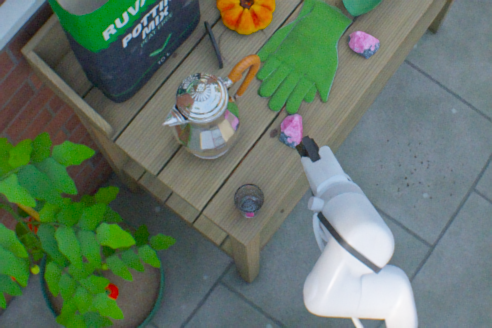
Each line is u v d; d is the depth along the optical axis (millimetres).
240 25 1391
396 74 2363
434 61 2395
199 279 2043
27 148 983
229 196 1293
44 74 1242
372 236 908
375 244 912
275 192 1305
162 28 1259
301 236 2128
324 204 999
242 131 1344
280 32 1423
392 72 2079
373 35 1448
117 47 1153
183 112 1139
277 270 2080
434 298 2091
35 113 1485
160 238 1655
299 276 2080
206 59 1392
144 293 1765
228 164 1316
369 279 939
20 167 950
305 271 2088
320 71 1395
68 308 1412
